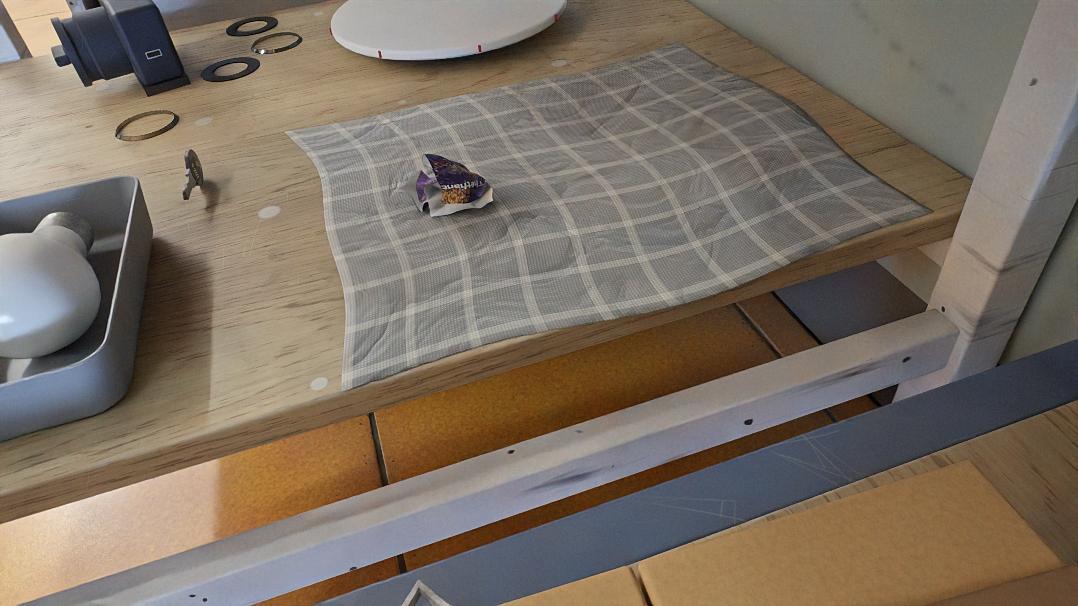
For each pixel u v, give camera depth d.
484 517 0.348
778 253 0.350
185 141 0.501
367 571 0.481
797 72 0.501
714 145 0.433
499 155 0.446
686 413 0.357
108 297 0.367
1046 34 0.295
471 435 0.561
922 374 0.399
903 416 0.259
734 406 0.359
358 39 0.558
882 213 0.367
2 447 0.298
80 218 0.387
